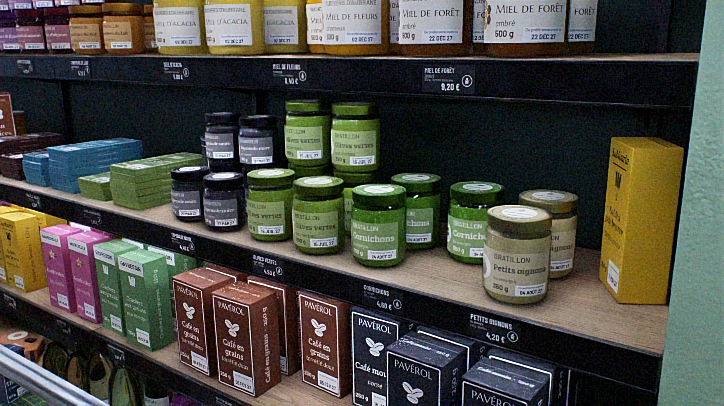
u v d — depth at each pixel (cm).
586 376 90.7
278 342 99.6
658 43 74.5
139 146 129.2
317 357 97.8
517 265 65.2
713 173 22.4
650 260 65.5
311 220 81.6
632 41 77.4
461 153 95.2
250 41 86.0
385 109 101.8
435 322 70.4
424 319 71.2
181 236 95.8
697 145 22.5
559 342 61.7
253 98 117.5
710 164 22.4
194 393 103.3
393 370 79.3
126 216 103.8
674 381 24.8
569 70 55.5
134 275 110.0
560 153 85.9
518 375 72.3
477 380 71.3
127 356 114.0
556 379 74.5
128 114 145.4
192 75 86.3
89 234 124.6
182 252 96.7
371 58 68.0
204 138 109.8
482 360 75.7
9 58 116.5
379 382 90.9
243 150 98.0
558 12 59.0
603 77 53.9
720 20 21.2
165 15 90.3
